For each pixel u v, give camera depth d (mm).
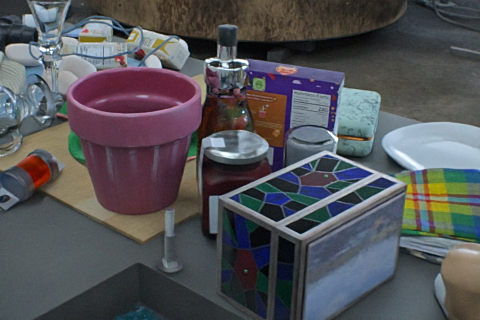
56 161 881
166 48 1251
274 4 3381
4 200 864
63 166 914
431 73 3491
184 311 660
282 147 912
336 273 661
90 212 836
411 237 798
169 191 836
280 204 663
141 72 879
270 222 635
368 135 964
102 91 871
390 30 4104
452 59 3687
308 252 618
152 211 835
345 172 723
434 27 4185
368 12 3607
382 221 690
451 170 903
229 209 665
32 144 988
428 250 782
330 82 863
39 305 693
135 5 3547
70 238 796
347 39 3929
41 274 736
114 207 831
